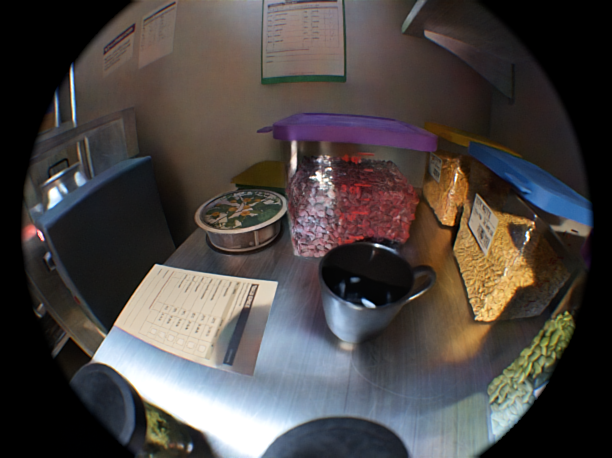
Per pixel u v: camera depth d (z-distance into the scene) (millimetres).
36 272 235
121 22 404
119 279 459
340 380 188
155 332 218
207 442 116
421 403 150
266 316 258
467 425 109
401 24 382
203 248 370
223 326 241
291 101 576
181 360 193
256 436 132
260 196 443
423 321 241
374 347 219
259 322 250
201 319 246
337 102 554
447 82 442
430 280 207
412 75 463
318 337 234
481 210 237
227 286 298
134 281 519
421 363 192
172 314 247
